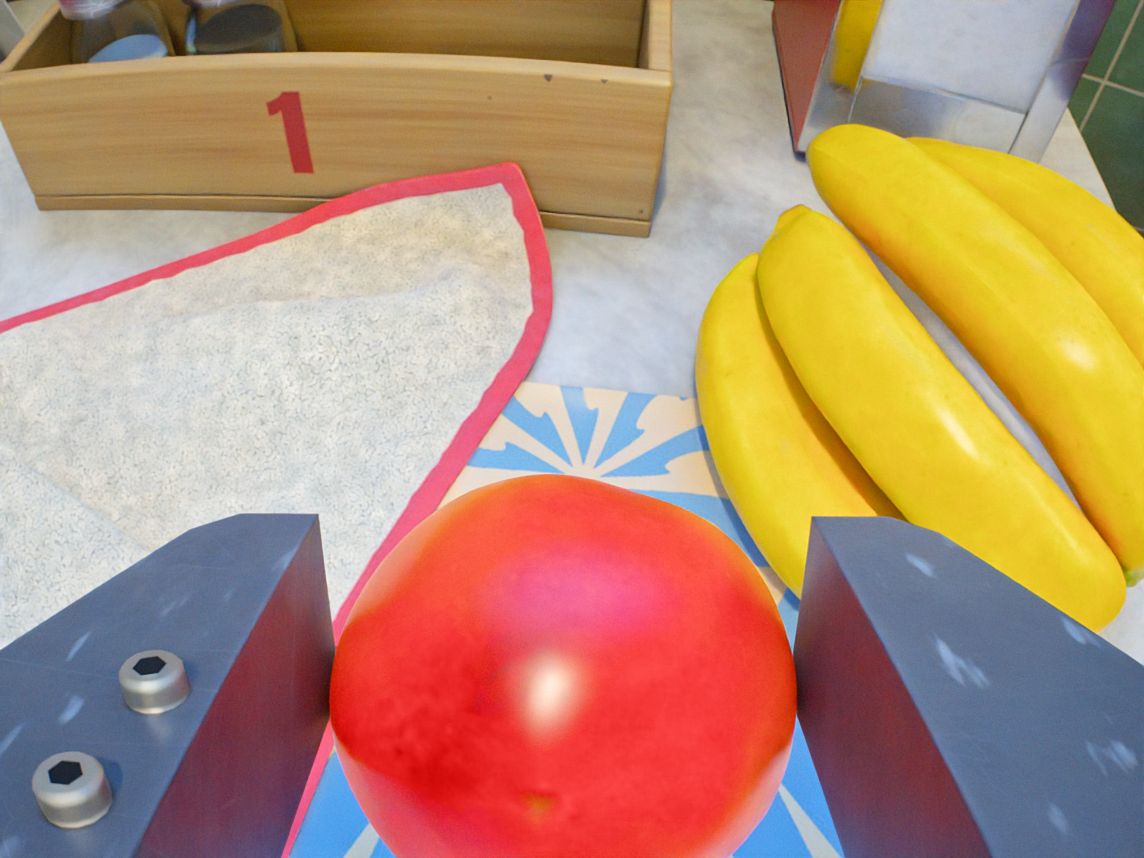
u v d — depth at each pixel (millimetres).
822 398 217
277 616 87
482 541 94
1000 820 54
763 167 345
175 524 243
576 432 271
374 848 204
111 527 223
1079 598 193
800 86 338
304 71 263
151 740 63
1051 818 54
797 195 338
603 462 266
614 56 342
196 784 63
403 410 270
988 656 75
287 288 297
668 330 298
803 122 333
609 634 85
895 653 76
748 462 234
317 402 267
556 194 304
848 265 223
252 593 86
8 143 344
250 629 80
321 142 289
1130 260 205
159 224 316
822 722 96
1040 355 194
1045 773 59
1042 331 194
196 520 245
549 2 322
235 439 257
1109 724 63
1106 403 187
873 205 234
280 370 266
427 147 289
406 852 91
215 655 75
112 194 312
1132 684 68
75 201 315
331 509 251
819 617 100
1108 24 393
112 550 219
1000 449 192
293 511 250
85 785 53
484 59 263
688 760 84
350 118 280
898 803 70
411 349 273
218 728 69
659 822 83
